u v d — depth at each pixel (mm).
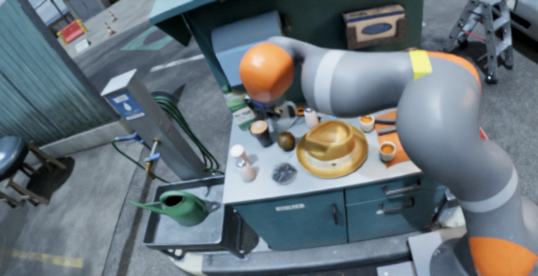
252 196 979
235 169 1089
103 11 14562
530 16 1762
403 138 363
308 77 478
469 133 310
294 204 1028
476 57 2337
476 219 413
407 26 829
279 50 574
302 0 860
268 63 541
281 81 567
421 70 363
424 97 332
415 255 817
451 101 310
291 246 1444
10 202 3052
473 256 449
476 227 421
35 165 3705
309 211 1080
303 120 1158
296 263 1498
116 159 2972
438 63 359
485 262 415
